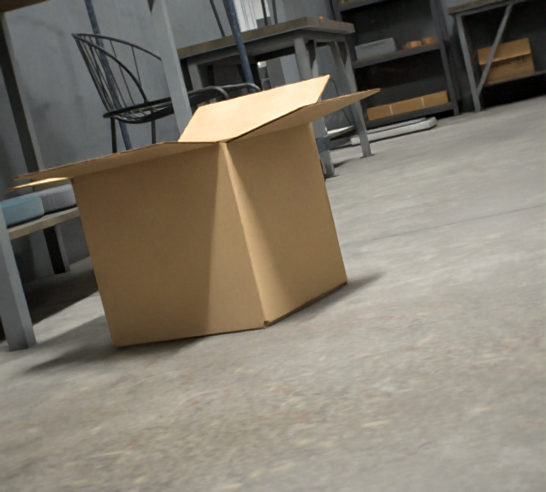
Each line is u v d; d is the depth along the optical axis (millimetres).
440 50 9523
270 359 1609
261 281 1855
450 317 1609
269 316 1860
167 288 1925
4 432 1538
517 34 9986
